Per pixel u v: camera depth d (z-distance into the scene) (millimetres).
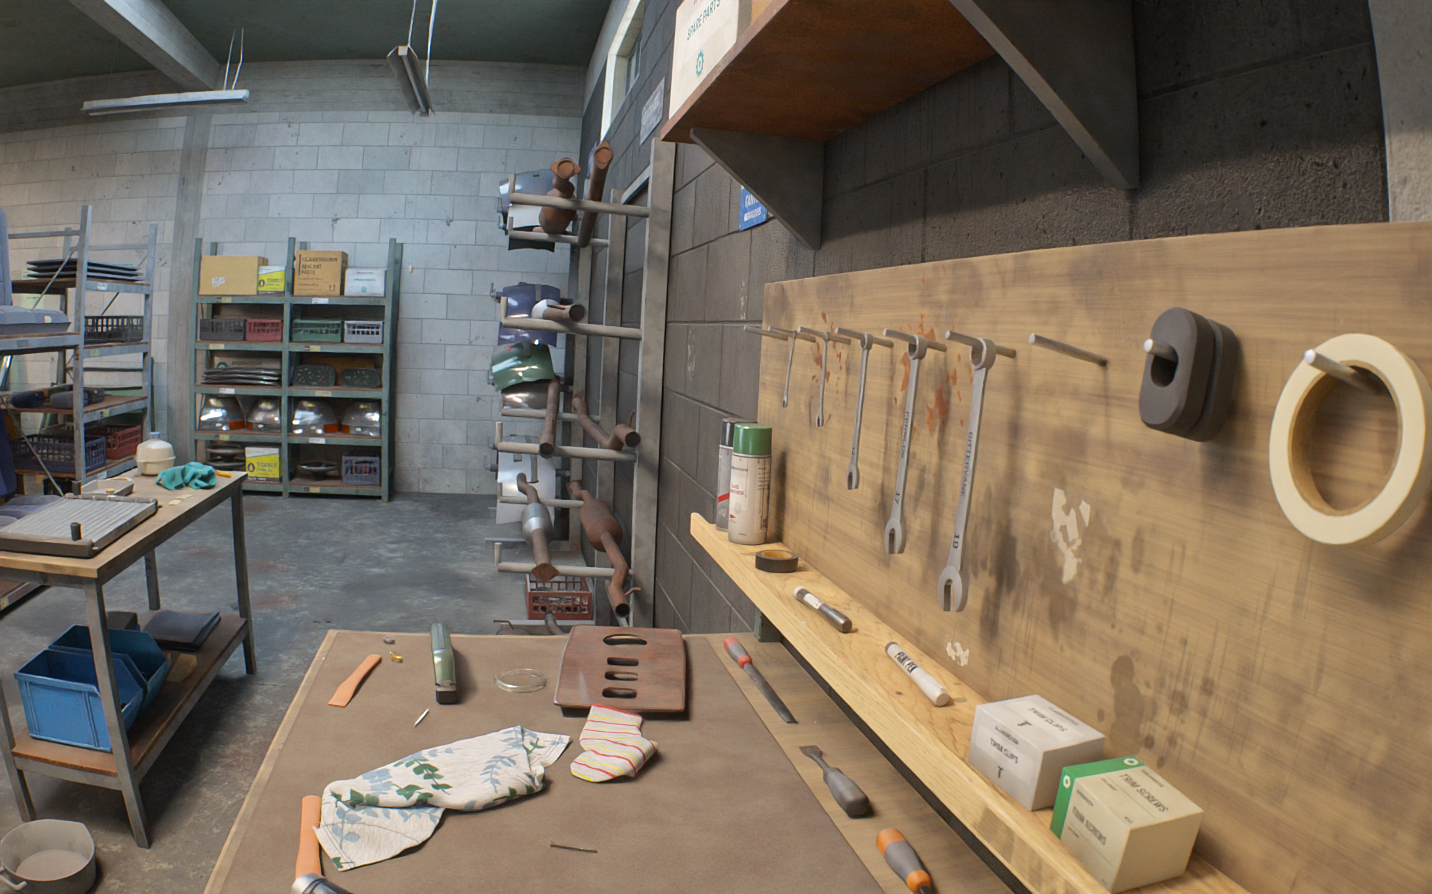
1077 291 653
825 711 1232
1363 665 363
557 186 2420
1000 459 764
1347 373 358
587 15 5676
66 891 1343
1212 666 485
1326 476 405
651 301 2695
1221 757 463
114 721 1649
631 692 1253
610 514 3245
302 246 6357
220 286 5881
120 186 5889
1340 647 382
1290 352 436
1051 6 614
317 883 604
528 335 4923
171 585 3800
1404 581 342
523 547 5326
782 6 788
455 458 6907
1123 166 643
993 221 889
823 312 1217
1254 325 466
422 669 1255
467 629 3816
